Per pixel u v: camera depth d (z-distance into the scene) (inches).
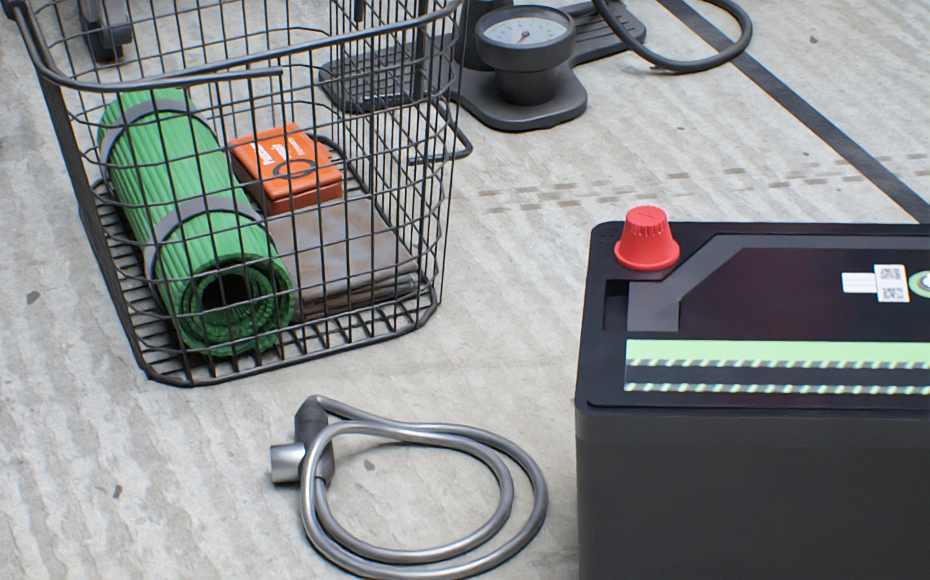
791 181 55.93
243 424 47.77
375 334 50.67
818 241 40.62
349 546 43.52
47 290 53.24
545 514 44.39
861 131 58.14
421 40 49.75
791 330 37.70
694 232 41.10
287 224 53.36
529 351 49.69
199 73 43.47
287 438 47.22
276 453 45.25
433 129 49.91
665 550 37.60
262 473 46.15
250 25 66.32
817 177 56.04
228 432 47.53
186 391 49.02
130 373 49.79
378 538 44.00
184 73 43.34
